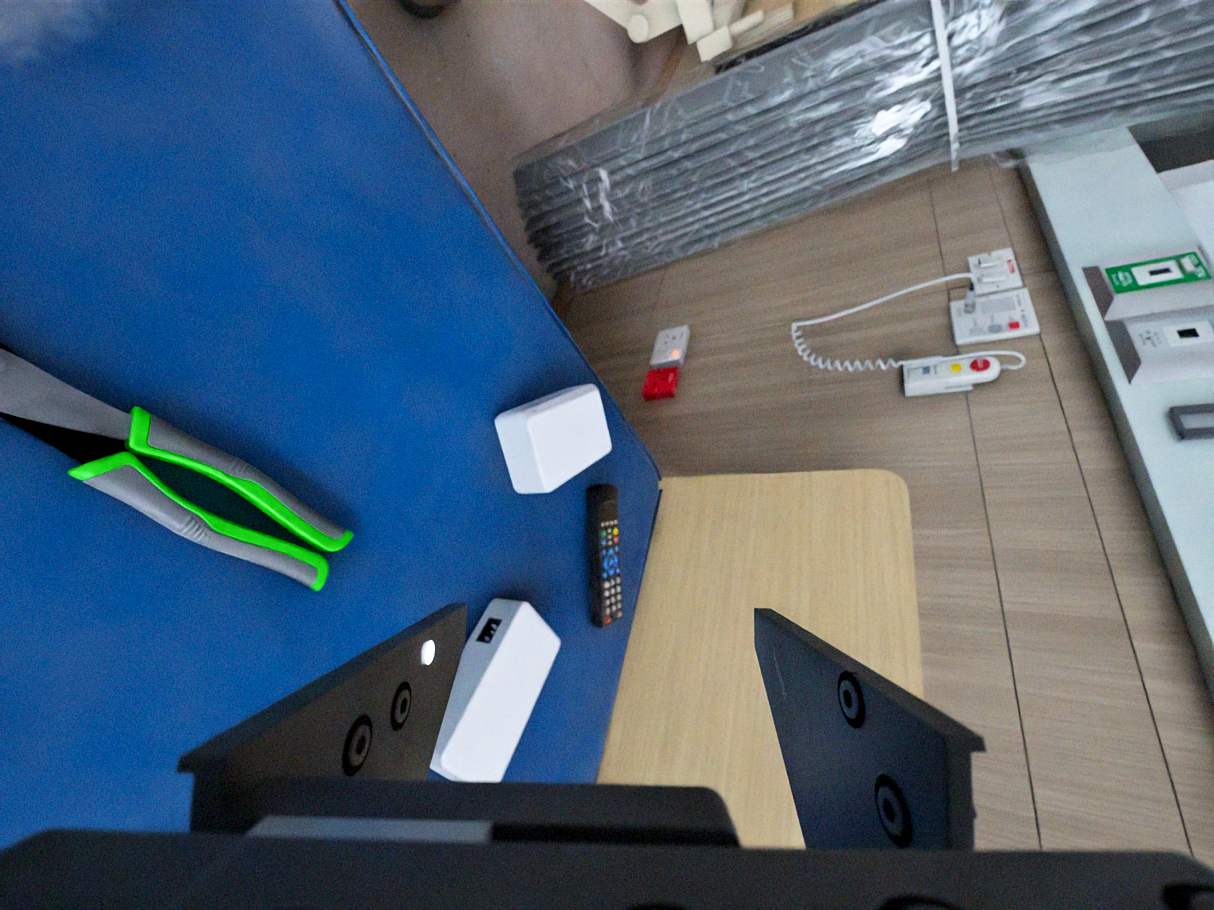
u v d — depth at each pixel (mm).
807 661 91
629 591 645
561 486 521
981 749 53
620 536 634
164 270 241
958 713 592
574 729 519
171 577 236
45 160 207
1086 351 769
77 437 207
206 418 252
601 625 548
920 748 57
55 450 205
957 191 1113
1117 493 644
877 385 916
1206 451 592
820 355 1024
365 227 339
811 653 89
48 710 199
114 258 225
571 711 516
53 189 209
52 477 204
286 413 286
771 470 918
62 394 202
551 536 502
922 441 812
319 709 62
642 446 714
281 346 286
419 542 361
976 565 673
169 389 240
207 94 261
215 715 249
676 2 1083
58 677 202
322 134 316
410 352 363
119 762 217
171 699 234
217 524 243
